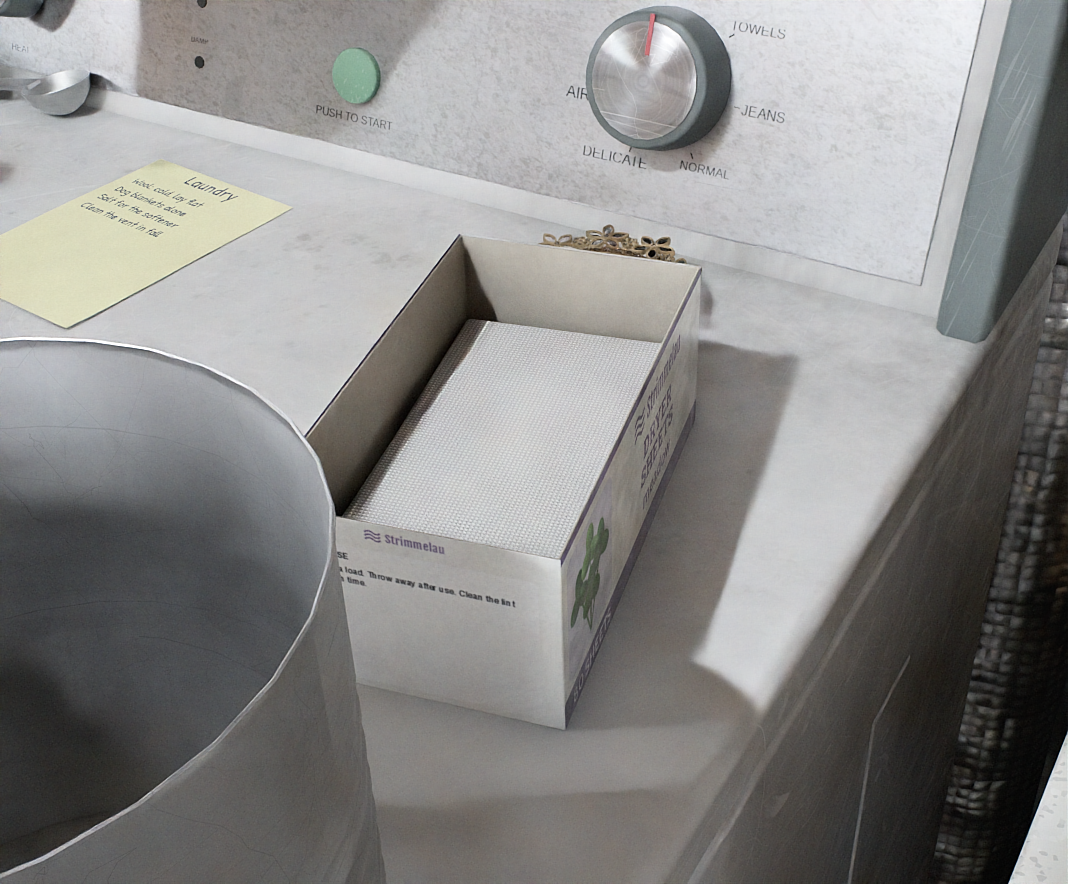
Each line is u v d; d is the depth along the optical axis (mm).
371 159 755
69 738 403
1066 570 859
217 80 790
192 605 370
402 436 509
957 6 594
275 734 247
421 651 448
